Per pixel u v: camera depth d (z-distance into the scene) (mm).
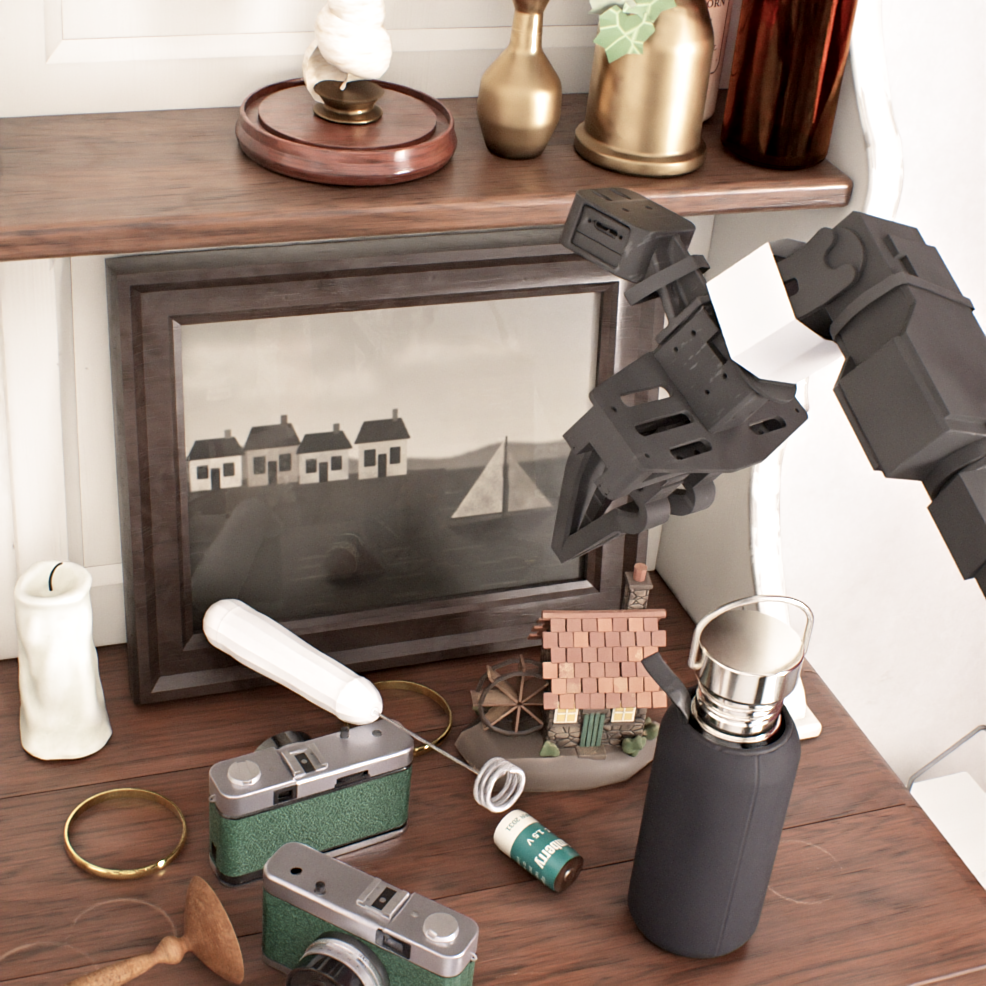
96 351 1005
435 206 855
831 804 1050
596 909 959
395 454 1075
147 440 1000
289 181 859
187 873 952
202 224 816
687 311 757
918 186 1189
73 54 901
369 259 998
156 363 986
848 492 1326
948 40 1132
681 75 881
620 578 1157
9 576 1058
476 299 1046
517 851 968
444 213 858
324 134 865
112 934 909
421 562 1112
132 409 983
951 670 1486
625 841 1007
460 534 1114
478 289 1039
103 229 800
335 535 1082
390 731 969
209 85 933
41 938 902
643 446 722
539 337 1078
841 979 930
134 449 993
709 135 969
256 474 1047
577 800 1033
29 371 988
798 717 1099
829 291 698
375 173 853
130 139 887
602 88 896
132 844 967
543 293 1060
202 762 1030
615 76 886
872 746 1110
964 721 1532
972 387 663
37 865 946
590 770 1033
